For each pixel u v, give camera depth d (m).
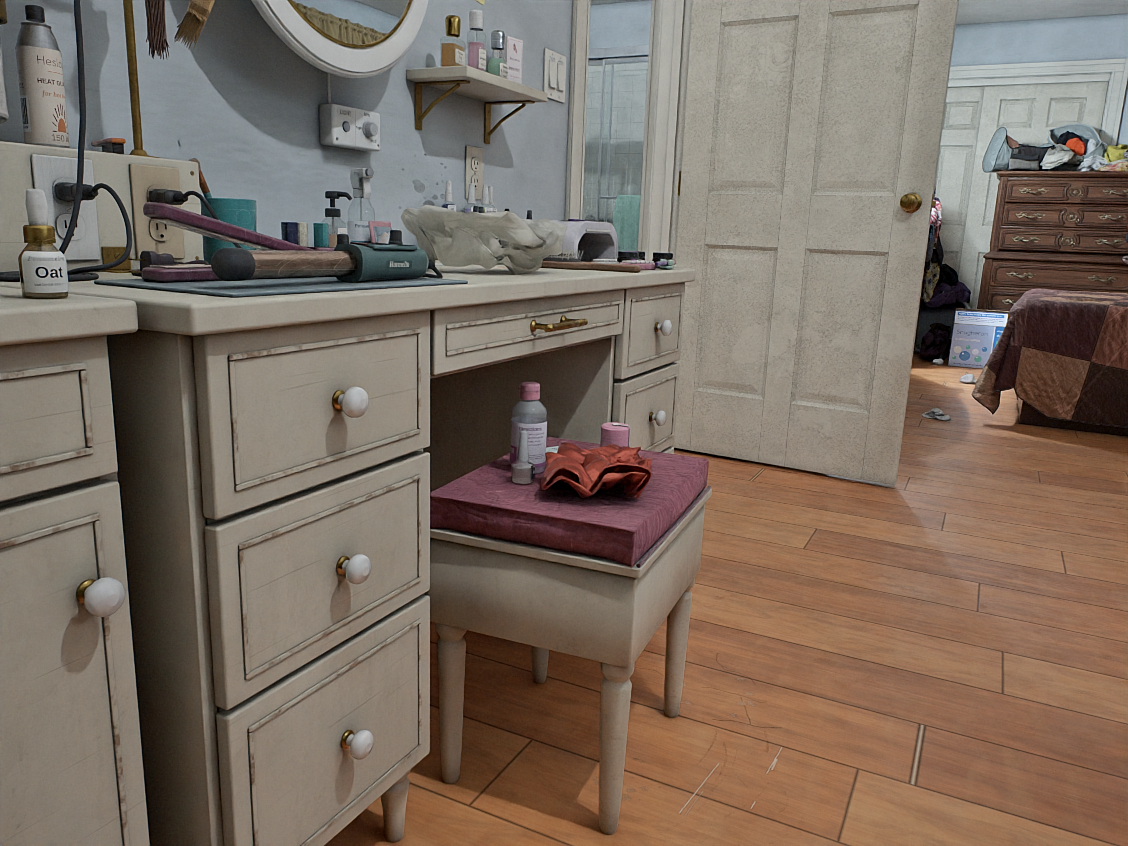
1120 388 3.822
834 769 1.363
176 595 0.784
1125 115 5.982
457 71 1.625
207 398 0.734
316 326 0.837
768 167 2.967
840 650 1.761
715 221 3.096
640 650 1.150
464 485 1.221
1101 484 3.089
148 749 0.849
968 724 1.506
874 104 2.757
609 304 1.462
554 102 2.225
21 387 0.637
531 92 1.836
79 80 0.823
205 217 0.867
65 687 0.702
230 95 1.315
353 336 0.888
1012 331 4.021
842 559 2.266
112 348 0.760
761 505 2.698
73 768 0.719
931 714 1.533
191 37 1.019
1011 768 1.383
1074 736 1.481
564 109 2.279
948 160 6.591
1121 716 1.550
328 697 0.930
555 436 1.638
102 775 0.745
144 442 0.764
